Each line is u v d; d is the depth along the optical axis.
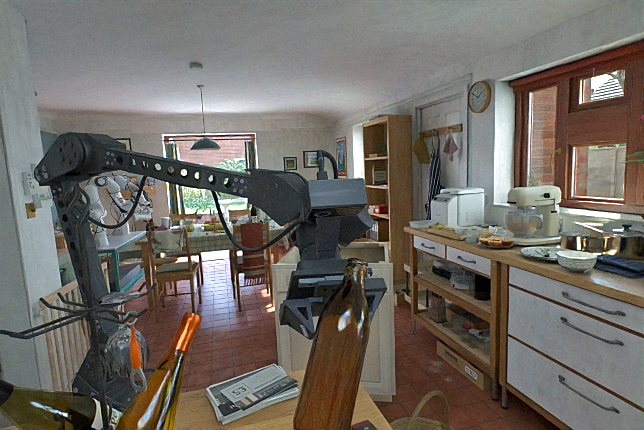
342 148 6.359
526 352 1.924
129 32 2.529
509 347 2.039
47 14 2.198
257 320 3.534
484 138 3.008
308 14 2.363
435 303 2.873
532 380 1.900
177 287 4.673
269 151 6.568
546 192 2.232
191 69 3.495
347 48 3.078
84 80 3.718
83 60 3.086
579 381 1.641
